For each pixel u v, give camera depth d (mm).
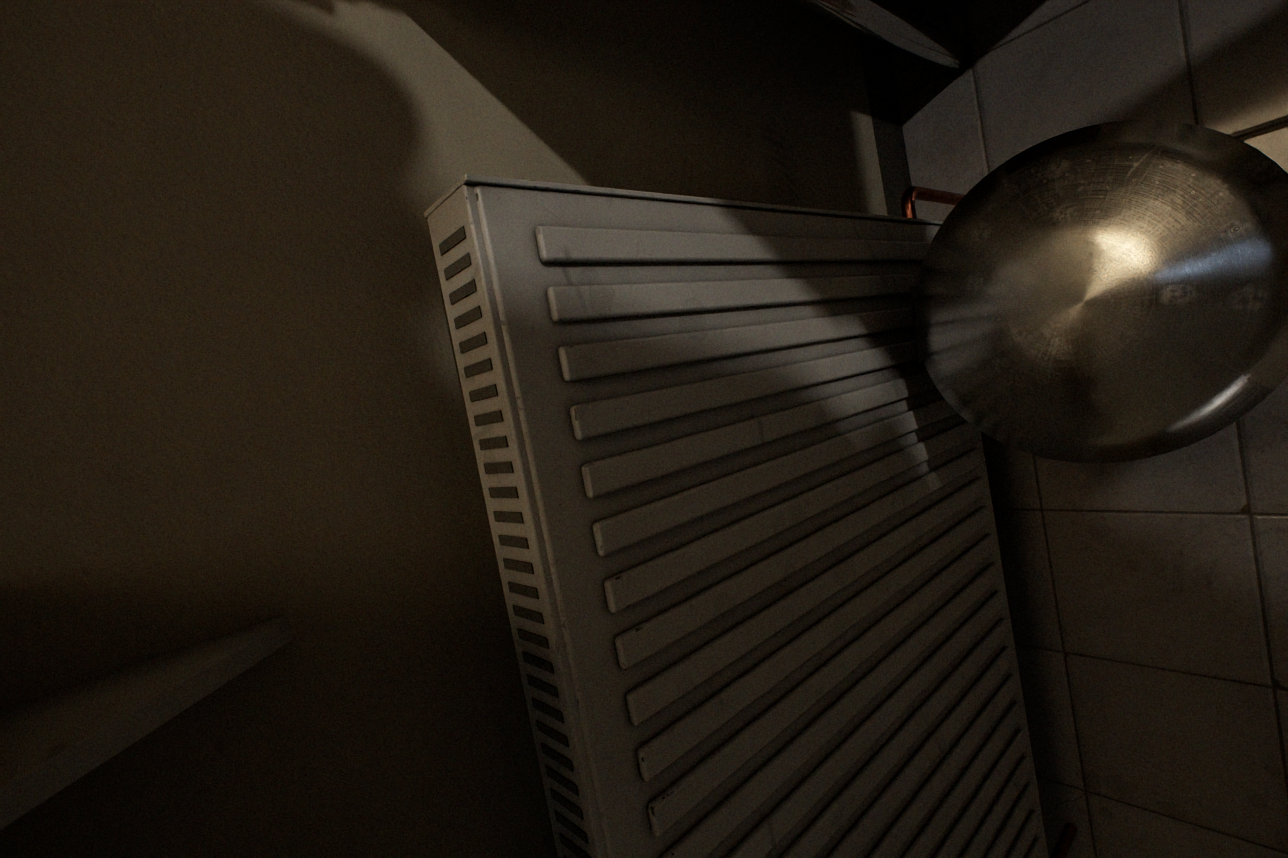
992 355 488
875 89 827
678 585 383
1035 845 706
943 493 636
